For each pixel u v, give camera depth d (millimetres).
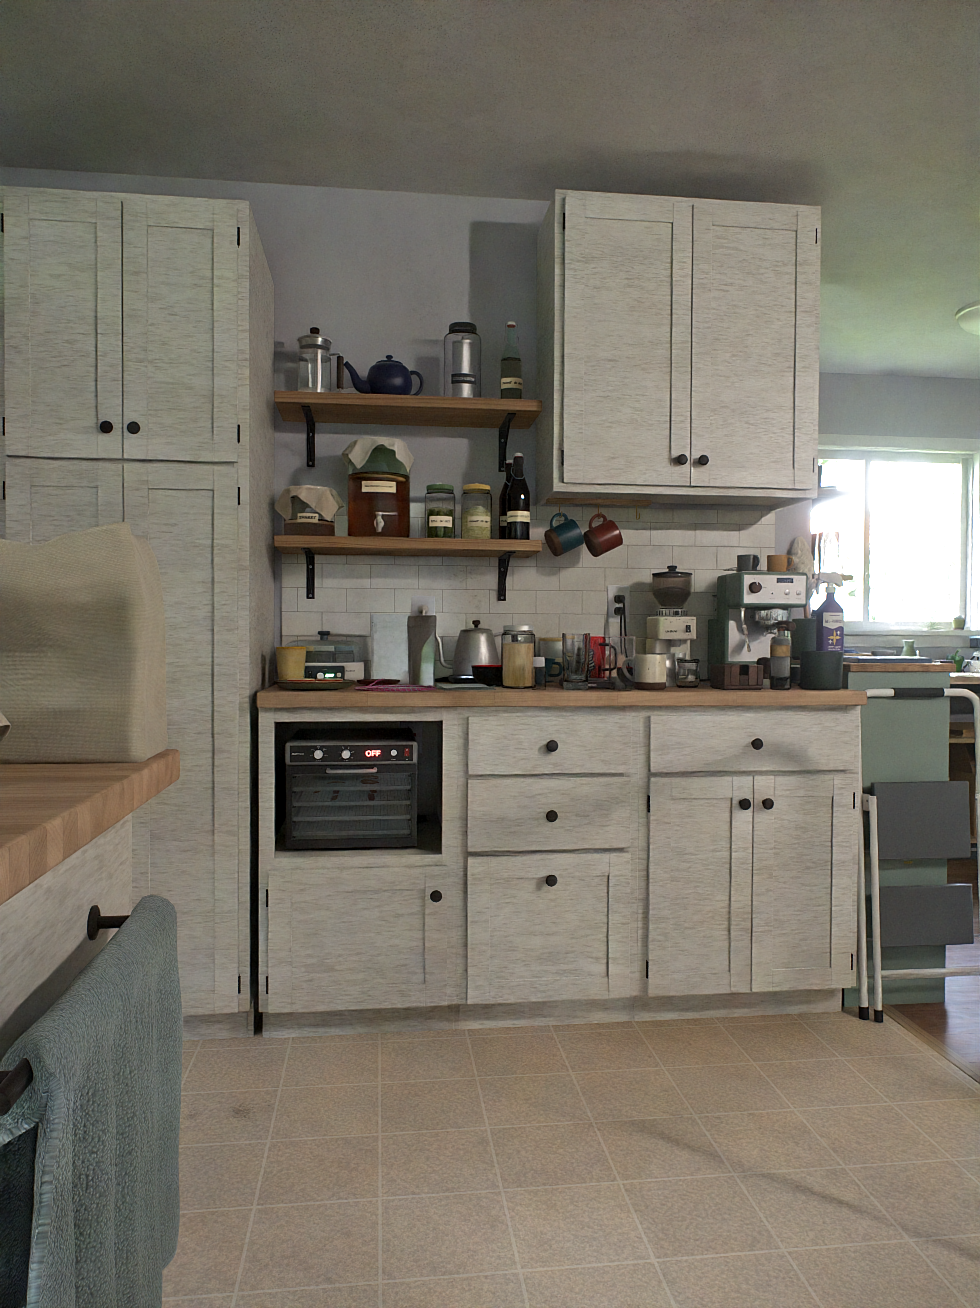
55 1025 609
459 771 2422
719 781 2488
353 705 2345
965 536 5109
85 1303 645
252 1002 2458
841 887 2537
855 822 2560
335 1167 1857
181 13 2103
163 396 2309
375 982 2395
